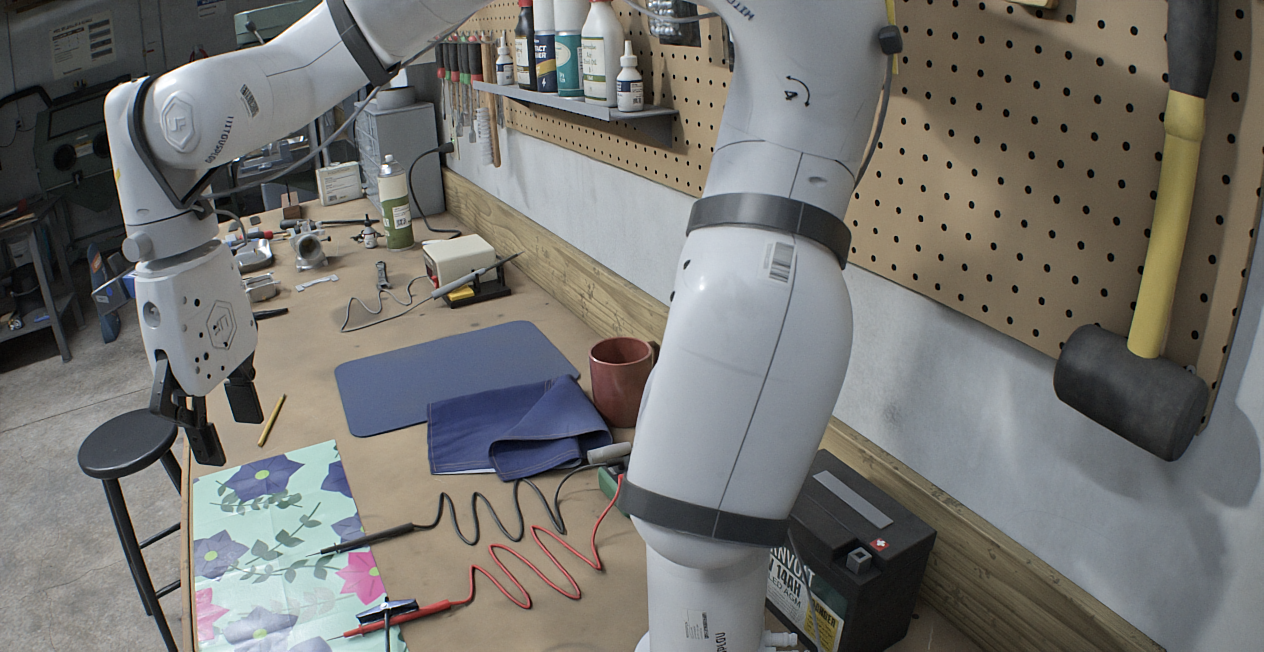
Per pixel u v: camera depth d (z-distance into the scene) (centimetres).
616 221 112.6
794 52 34.5
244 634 65.8
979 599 60.2
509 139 146.5
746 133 38.9
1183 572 41.7
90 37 452.9
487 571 75.5
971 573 60.6
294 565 75.7
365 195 223.8
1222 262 33.9
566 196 127.4
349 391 110.4
